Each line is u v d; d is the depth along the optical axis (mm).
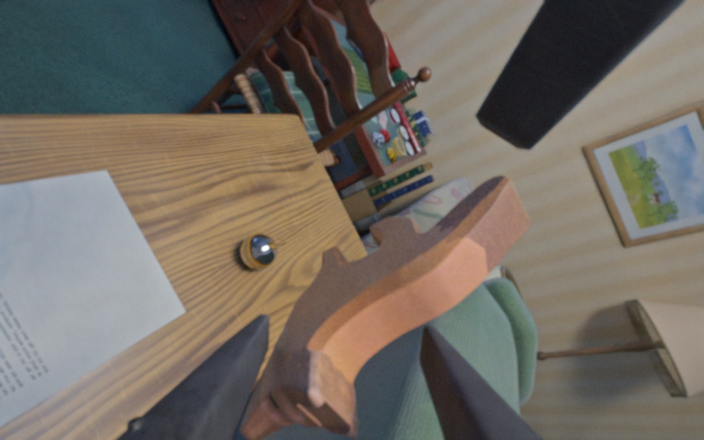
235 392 77
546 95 63
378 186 1752
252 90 1084
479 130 1720
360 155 2088
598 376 1826
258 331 98
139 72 1267
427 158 1893
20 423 263
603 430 1908
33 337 286
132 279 367
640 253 1559
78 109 1036
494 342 367
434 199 1198
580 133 1524
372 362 359
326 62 860
